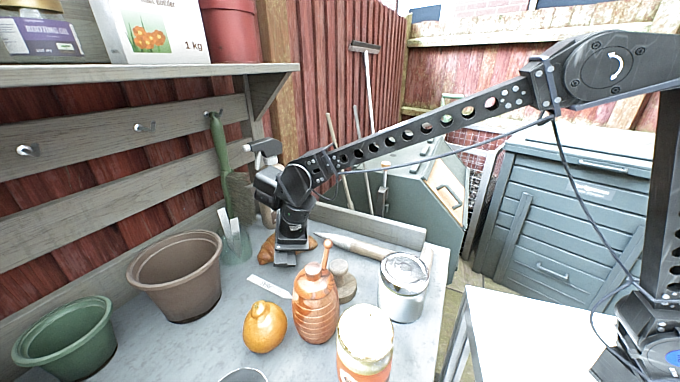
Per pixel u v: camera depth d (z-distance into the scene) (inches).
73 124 14.79
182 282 15.01
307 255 23.50
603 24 61.16
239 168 31.11
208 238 19.26
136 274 16.12
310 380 14.27
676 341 12.32
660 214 11.66
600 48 9.17
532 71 10.42
